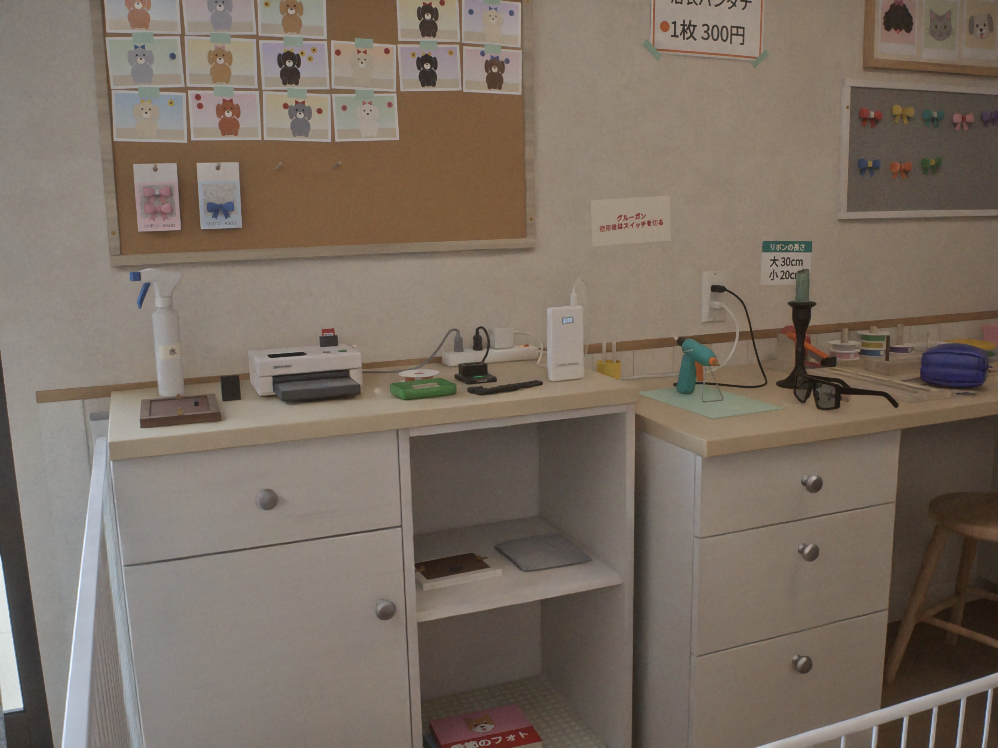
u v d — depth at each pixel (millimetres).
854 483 1700
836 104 2213
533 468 2051
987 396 1824
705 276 2145
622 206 2039
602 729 1870
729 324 2199
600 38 1956
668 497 1666
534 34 1900
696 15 2028
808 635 1720
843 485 1690
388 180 1827
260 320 1788
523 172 1930
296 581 1485
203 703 1460
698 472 1571
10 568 1901
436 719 1883
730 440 1557
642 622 1796
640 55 1997
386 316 1882
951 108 2341
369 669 1558
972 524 2046
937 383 1908
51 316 1647
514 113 1901
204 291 1740
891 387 1873
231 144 1705
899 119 2282
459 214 1893
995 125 2408
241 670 1475
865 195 2279
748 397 1865
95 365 1689
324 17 1728
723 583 1622
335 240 1807
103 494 1328
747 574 1639
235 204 1708
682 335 2154
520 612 2100
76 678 789
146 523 1382
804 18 2139
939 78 2321
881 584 1771
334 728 1552
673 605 1682
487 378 1705
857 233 2300
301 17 1713
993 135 2411
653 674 1773
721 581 1620
